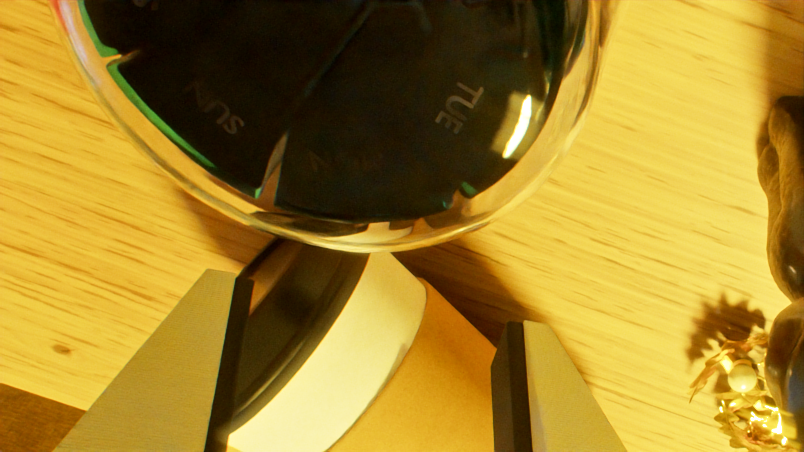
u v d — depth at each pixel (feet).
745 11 0.924
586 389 0.447
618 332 1.125
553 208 1.050
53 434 4.571
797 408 0.708
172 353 0.388
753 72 0.954
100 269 1.147
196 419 0.366
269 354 0.922
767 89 0.961
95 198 1.098
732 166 1.006
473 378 1.023
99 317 1.184
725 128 0.986
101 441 0.346
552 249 1.076
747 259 1.060
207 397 0.376
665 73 0.963
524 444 0.427
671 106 0.979
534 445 0.426
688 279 1.080
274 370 0.922
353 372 0.951
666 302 1.098
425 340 0.993
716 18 0.930
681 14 0.932
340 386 0.948
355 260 0.967
